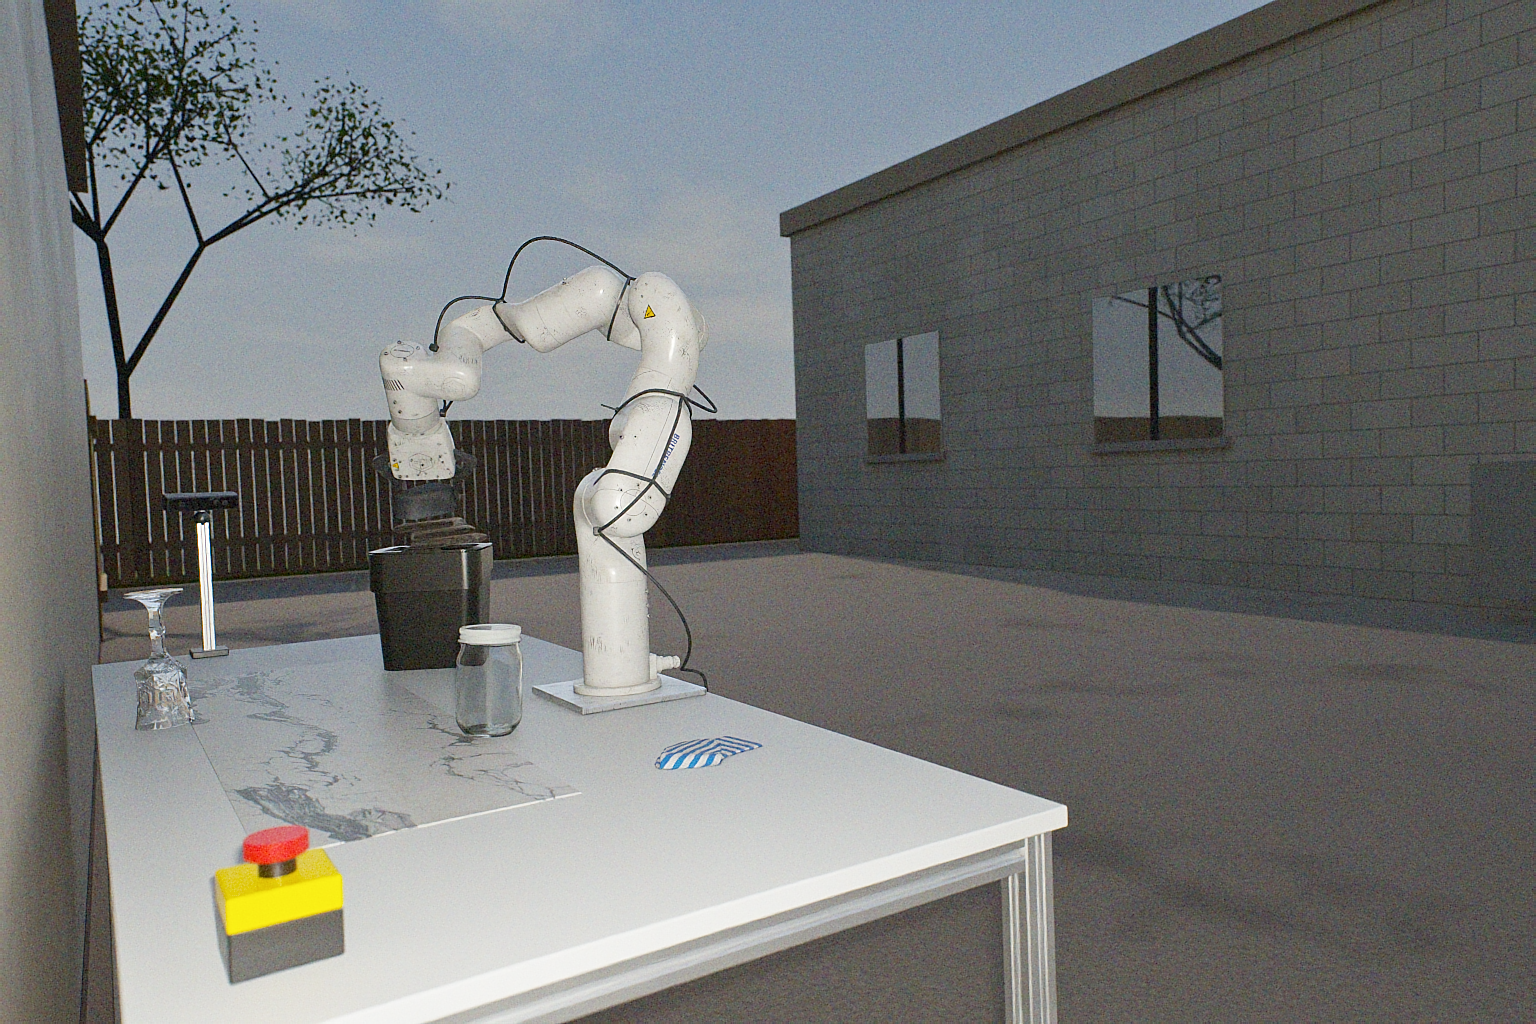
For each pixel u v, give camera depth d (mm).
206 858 910
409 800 1044
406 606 1771
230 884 701
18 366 1287
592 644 1482
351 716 1434
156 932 763
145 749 1304
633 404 1443
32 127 2159
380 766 1174
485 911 774
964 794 1007
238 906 677
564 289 1591
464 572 1770
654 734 1279
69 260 5077
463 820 982
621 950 726
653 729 1305
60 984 1454
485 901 792
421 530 1801
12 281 1287
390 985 667
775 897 794
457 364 1622
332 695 1583
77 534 3345
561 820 971
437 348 1653
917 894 882
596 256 1592
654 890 800
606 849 891
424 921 761
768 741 1227
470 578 1774
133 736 1377
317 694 1595
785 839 900
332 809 1025
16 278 1360
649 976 750
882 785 1043
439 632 1781
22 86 1890
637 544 1509
